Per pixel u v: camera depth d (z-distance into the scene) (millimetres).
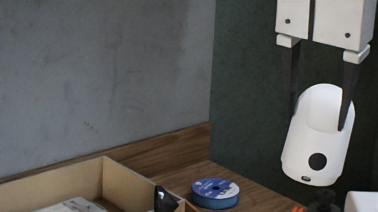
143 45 1616
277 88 1926
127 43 1589
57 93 1515
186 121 1748
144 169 1698
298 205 1636
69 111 1544
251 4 1795
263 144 1950
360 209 1180
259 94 1892
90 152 1604
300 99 1068
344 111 1023
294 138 1066
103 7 1529
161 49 1648
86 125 1580
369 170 2274
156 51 1641
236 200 1635
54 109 1521
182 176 1730
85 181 1574
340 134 1052
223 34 1766
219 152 1860
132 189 1538
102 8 1528
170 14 1638
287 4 988
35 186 1501
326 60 2016
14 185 1470
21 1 1412
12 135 1476
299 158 1062
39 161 1531
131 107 1640
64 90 1524
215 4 1709
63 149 1560
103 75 1573
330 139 1049
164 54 1657
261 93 1895
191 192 1665
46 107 1508
